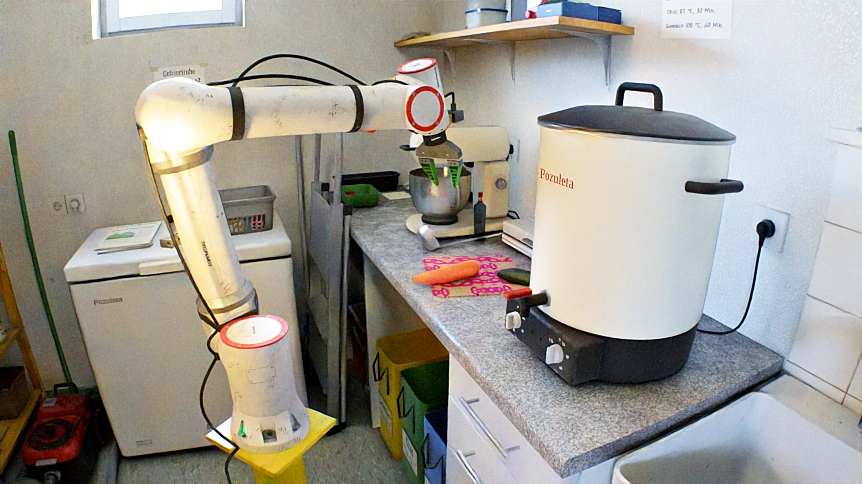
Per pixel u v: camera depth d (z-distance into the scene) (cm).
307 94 73.5
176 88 64.4
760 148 89.9
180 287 158.4
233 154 203.9
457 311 112.3
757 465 80.9
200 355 168.0
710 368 87.0
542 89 159.5
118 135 182.3
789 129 82.7
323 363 208.5
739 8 87.6
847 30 67.5
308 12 197.3
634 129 69.0
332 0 199.3
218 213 83.1
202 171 79.0
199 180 78.8
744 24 87.4
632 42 119.2
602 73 131.9
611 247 75.2
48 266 184.1
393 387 173.5
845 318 75.0
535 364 91.2
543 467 77.1
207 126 65.4
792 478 73.3
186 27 192.2
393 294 186.4
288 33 197.0
